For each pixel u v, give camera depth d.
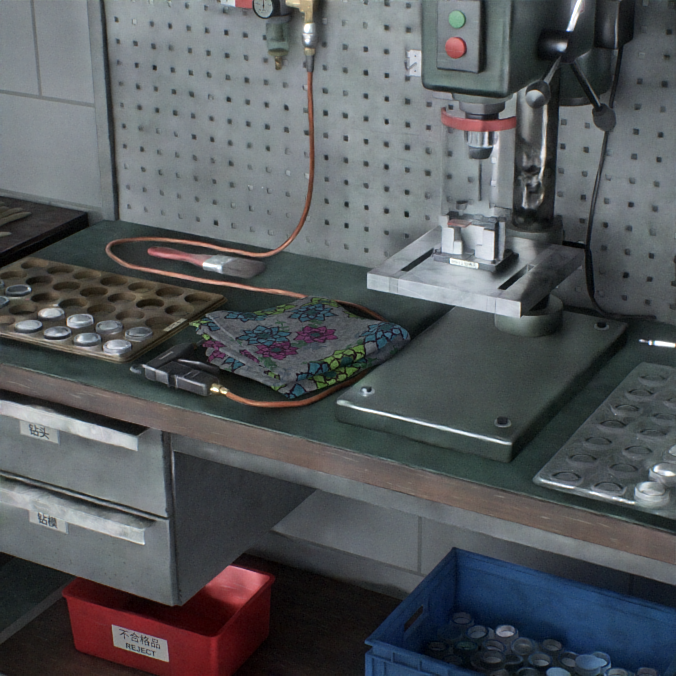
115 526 2.268
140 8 2.673
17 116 2.945
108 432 2.207
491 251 2.054
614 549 1.913
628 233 2.371
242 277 2.592
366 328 2.281
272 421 2.097
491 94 1.921
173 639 2.572
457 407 2.050
